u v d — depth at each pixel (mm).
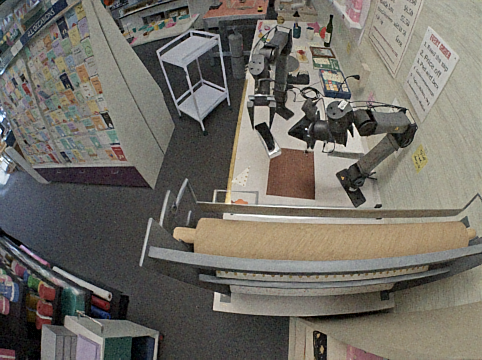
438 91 470
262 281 383
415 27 524
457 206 417
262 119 1158
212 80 2867
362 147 982
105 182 1914
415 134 632
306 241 321
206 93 2394
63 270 1394
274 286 378
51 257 1575
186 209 1901
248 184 962
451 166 446
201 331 1402
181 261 208
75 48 911
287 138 1088
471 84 328
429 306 477
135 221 1838
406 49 609
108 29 1010
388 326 364
